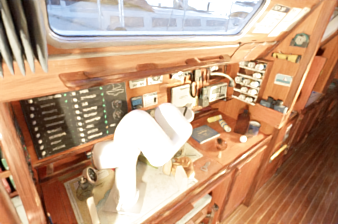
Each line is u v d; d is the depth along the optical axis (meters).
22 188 0.552
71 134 0.877
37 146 0.798
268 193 1.958
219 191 1.351
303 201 1.894
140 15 2.866
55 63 0.474
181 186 0.921
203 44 0.774
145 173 1.034
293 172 2.260
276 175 2.198
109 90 0.936
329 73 2.195
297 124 1.889
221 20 4.360
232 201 1.474
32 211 0.575
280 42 1.244
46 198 0.861
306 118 2.024
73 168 1.019
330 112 3.530
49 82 0.515
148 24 2.997
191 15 3.683
